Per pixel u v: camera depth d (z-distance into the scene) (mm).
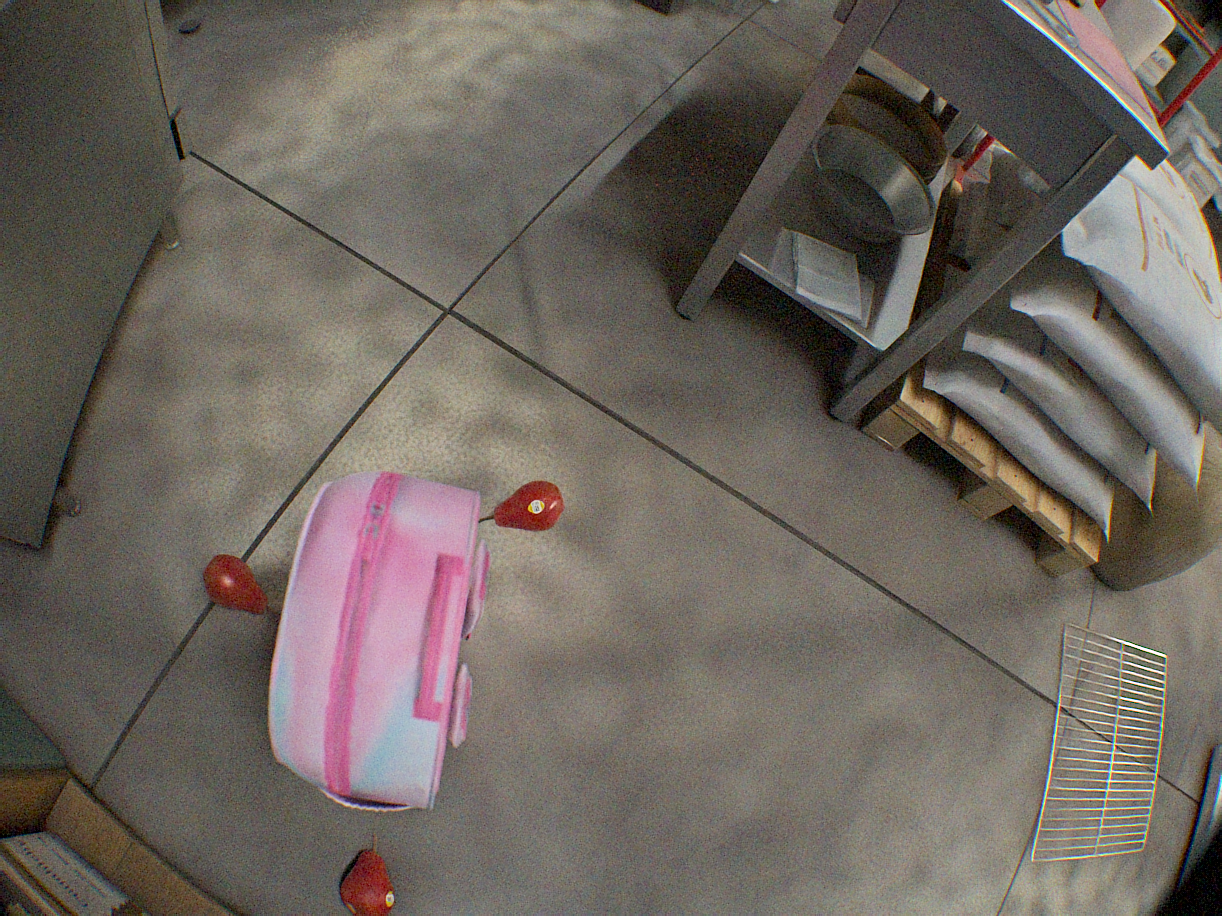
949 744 974
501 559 958
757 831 857
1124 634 1167
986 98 611
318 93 1270
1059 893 865
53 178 589
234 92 1229
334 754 443
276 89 1254
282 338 1020
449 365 1067
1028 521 1218
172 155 902
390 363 1046
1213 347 670
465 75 1380
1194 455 786
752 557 1045
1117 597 1204
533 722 869
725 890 808
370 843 745
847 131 1176
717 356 1191
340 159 1201
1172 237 751
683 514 1050
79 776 660
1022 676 1061
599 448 1065
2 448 586
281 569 876
